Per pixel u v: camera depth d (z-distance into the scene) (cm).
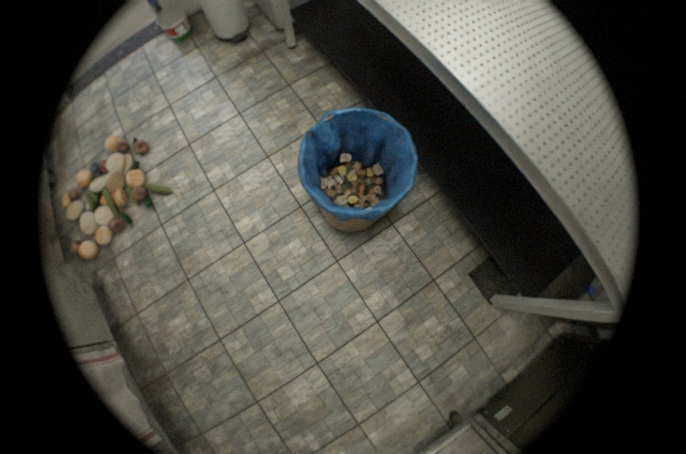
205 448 105.6
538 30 65.8
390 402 111.1
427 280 123.4
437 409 109.8
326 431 108.2
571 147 56.7
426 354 115.6
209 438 107.0
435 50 63.7
